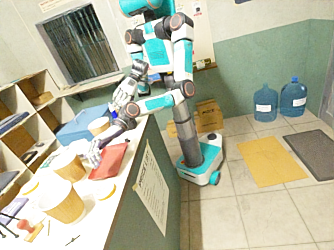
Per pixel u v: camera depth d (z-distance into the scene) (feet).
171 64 3.382
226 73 6.763
